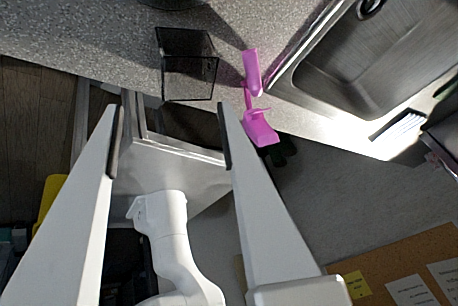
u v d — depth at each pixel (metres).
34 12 0.286
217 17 0.352
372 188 1.582
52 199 1.736
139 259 4.612
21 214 2.203
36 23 0.295
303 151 2.053
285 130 0.658
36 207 2.179
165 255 0.639
